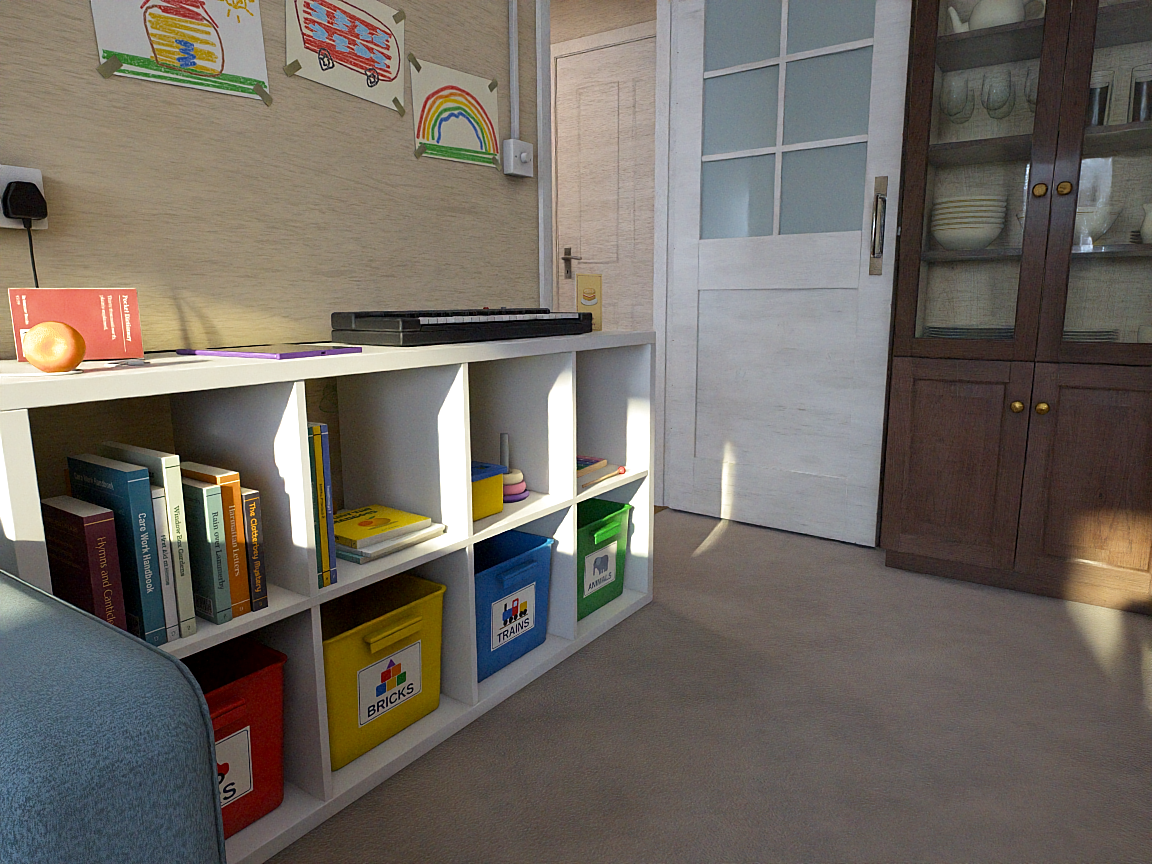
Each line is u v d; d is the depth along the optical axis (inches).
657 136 110.88
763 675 66.03
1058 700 61.75
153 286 50.61
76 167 46.20
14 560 32.63
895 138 89.82
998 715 59.58
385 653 52.98
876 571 90.92
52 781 16.67
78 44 45.66
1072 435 77.82
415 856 44.78
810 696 62.53
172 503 38.79
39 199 42.84
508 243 80.06
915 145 82.04
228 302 55.06
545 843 45.80
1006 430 81.12
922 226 82.97
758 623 76.56
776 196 99.78
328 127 60.57
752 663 68.20
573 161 147.20
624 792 50.49
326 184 60.93
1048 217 76.18
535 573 65.34
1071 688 63.63
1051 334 77.51
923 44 80.19
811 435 101.85
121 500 37.72
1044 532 80.67
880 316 93.76
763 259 101.97
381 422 60.19
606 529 74.54
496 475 62.09
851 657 69.26
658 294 114.09
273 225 57.43
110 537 36.61
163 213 50.69
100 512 36.23
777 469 105.09
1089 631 74.42
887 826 47.15
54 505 37.50
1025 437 80.20
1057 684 64.29
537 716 59.71
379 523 55.37
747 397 106.79
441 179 71.24
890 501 89.10
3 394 31.50
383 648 52.75
